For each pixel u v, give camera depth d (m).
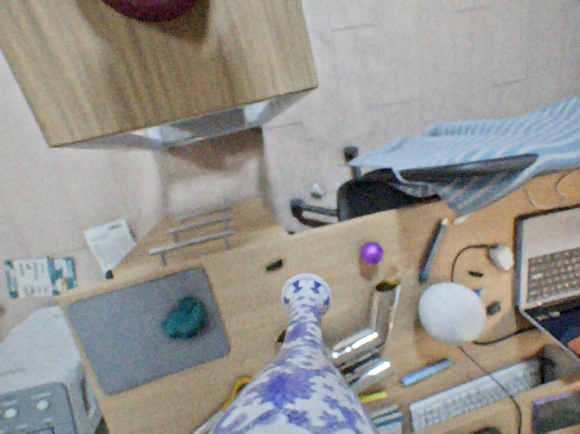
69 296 0.482
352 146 1.267
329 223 1.343
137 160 1.124
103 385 0.519
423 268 0.610
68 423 0.758
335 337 0.606
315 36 1.173
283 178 1.258
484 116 1.405
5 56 0.384
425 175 0.465
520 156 0.423
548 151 0.430
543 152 0.429
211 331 0.542
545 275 0.671
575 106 0.544
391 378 0.660
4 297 1.122
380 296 0.564
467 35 1.308
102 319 0.496
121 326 0.505
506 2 1.316
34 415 0.736
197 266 0.517
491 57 1.353
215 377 0.566
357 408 0.108
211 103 0.444
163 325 0.515
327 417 0.094
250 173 1.224
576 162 0.429
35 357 0.835
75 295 0.484
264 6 0.434
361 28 1.205
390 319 0.563
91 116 0.415
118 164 1.113
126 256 0.735
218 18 0.424
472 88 1.363
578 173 0.657
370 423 0.105
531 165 0.428
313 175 1.283
